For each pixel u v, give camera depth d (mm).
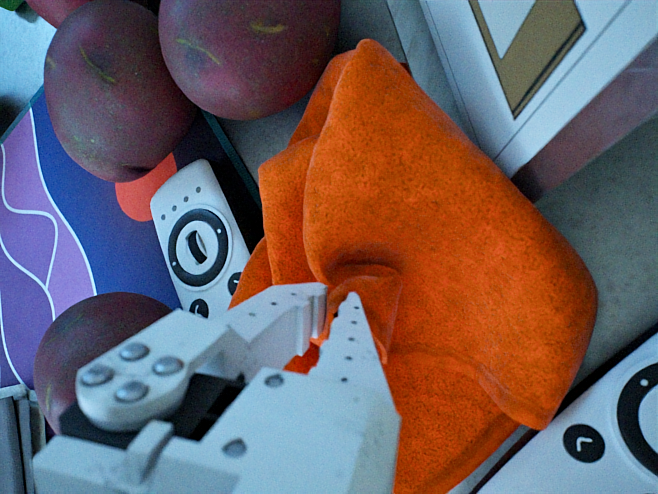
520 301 172
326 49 216
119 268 300
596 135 126
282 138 255
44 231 333
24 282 339
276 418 103
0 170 358
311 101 234
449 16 192
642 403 162
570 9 122
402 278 205
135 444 97
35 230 337
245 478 90
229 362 129
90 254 312
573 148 137
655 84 103
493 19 160
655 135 182
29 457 309
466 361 201
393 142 171
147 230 291
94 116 229
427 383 213
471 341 198
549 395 167
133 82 222
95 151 246
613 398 165
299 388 112
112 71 220
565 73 131
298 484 89
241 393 110
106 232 306
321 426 102
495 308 183
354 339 145
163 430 101
